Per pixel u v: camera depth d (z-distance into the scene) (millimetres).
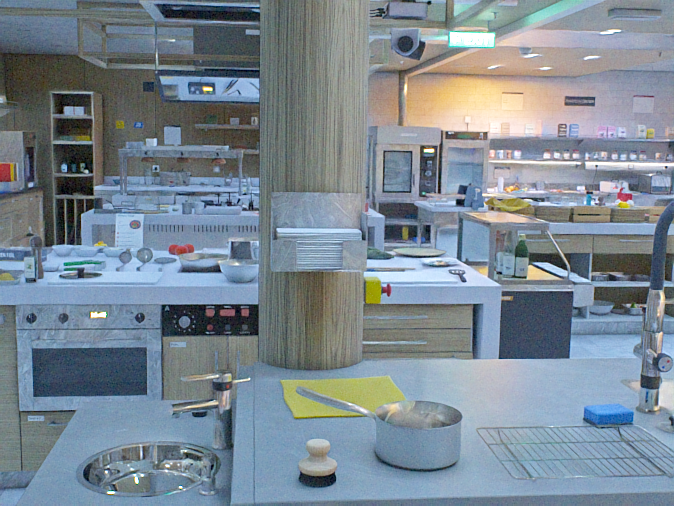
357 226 2282
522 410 2014
